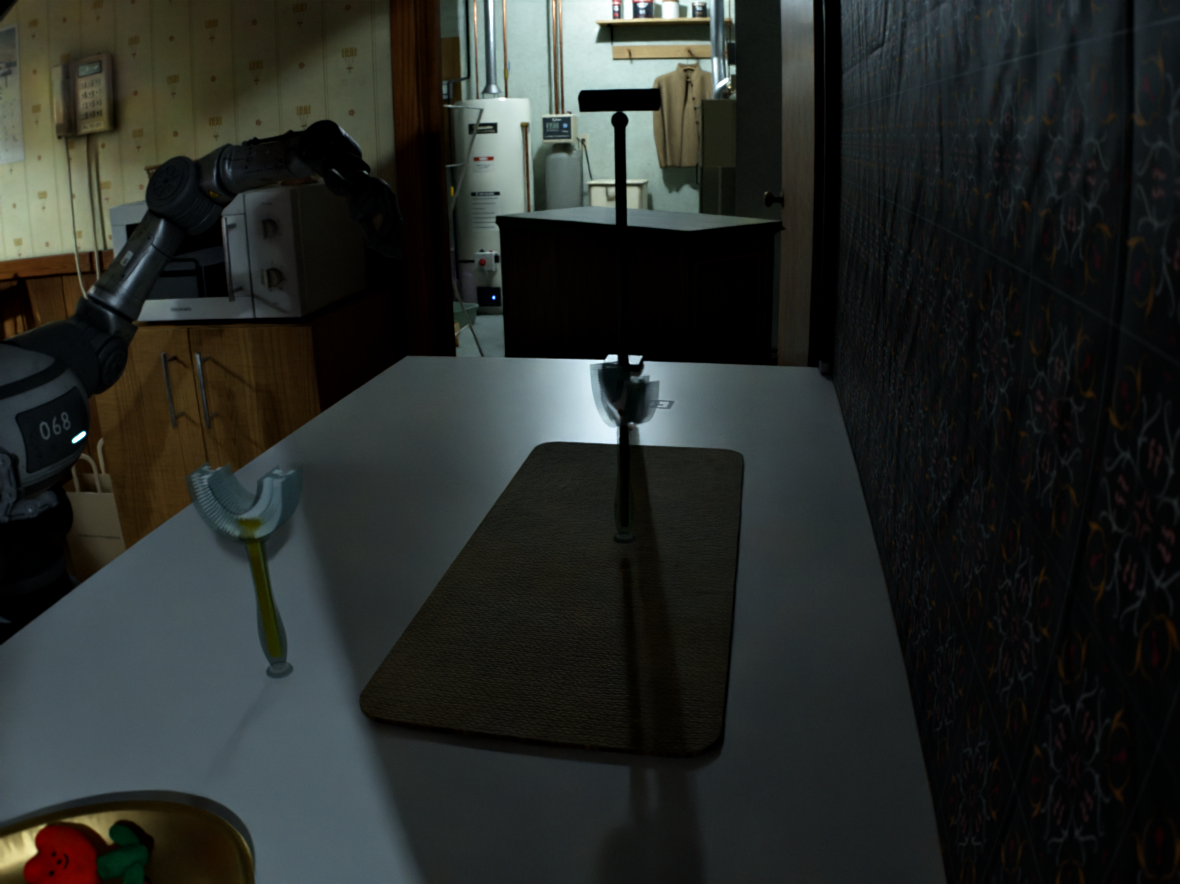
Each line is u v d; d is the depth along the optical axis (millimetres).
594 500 911
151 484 1937
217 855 424
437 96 2017
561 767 526
